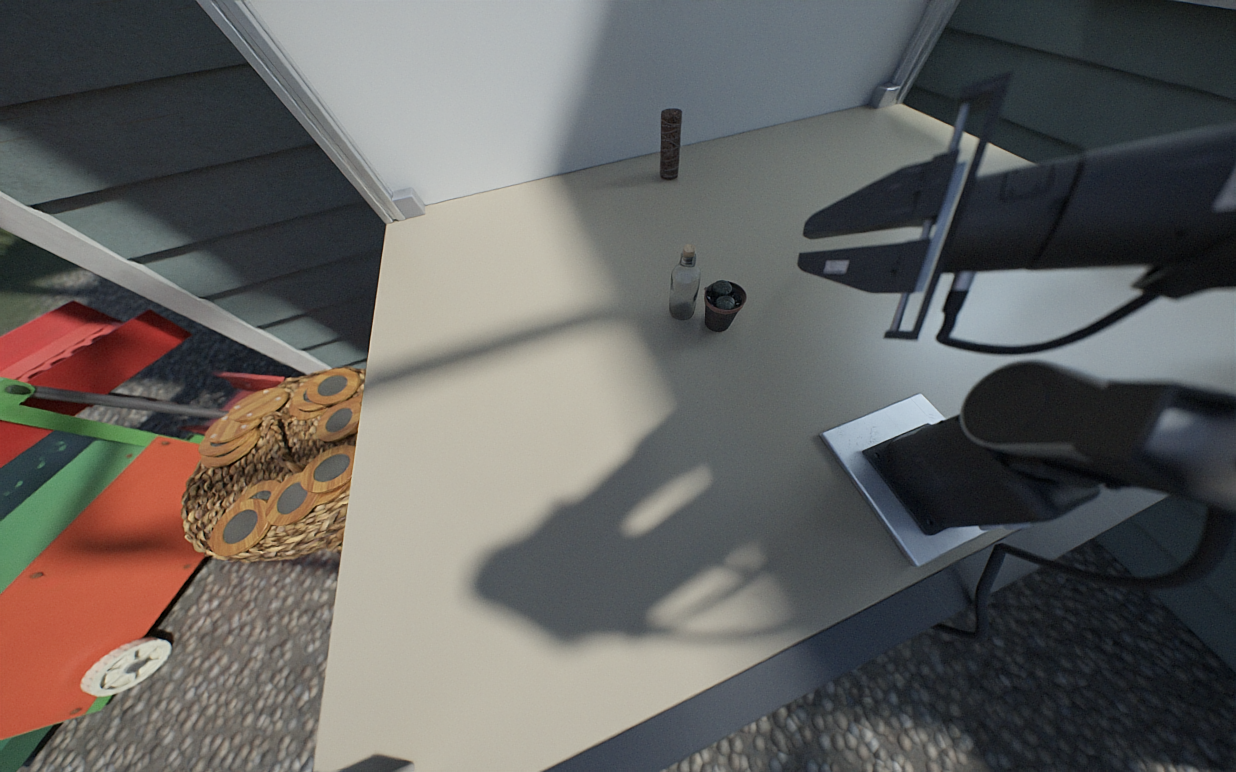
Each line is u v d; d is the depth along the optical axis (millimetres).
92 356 750
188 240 652
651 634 235
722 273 441
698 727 210
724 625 235
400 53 418
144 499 814
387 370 380
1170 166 120
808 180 558
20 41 420
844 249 216
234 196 628
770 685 219
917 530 255
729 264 450
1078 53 643
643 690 219
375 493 301
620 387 351
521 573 260
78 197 554
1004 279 408
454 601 252
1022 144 763
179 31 460
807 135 650
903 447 266
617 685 221
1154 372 327
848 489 282
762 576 251
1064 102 683
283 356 945
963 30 782
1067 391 151
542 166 592
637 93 548
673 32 497
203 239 660
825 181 554
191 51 476
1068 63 663
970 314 380
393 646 238
